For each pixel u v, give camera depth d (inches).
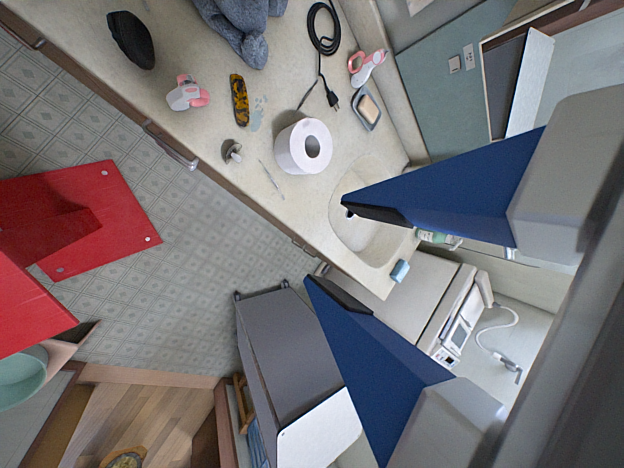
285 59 16.72
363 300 51.07
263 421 32.47
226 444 43.28
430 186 2.47
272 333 39.40
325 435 29.26
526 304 46.85
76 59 11.10
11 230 19.03
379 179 29.49
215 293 49.56
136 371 44.36
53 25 10.33
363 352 2.37
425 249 55.17
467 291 39.27
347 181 30.70
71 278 34.91
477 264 44.89
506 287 45.98
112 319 39.58
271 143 17.87
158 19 12.26
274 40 15.93
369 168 28.10
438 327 37.53
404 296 44.75
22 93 27.55
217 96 14.85
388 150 26.32
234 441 43.11
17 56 26.62
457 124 20.94
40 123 28.99
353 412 32.29
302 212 21.52
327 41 18.25
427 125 23.04
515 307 47.80
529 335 44.03
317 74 18.53
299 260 61.19
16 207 29.45
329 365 32.91
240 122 15.76
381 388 2.07
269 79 16.45
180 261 43.50
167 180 38.66
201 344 51.00
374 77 21.72
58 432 32.06
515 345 44.61
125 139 34.12
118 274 38.29
